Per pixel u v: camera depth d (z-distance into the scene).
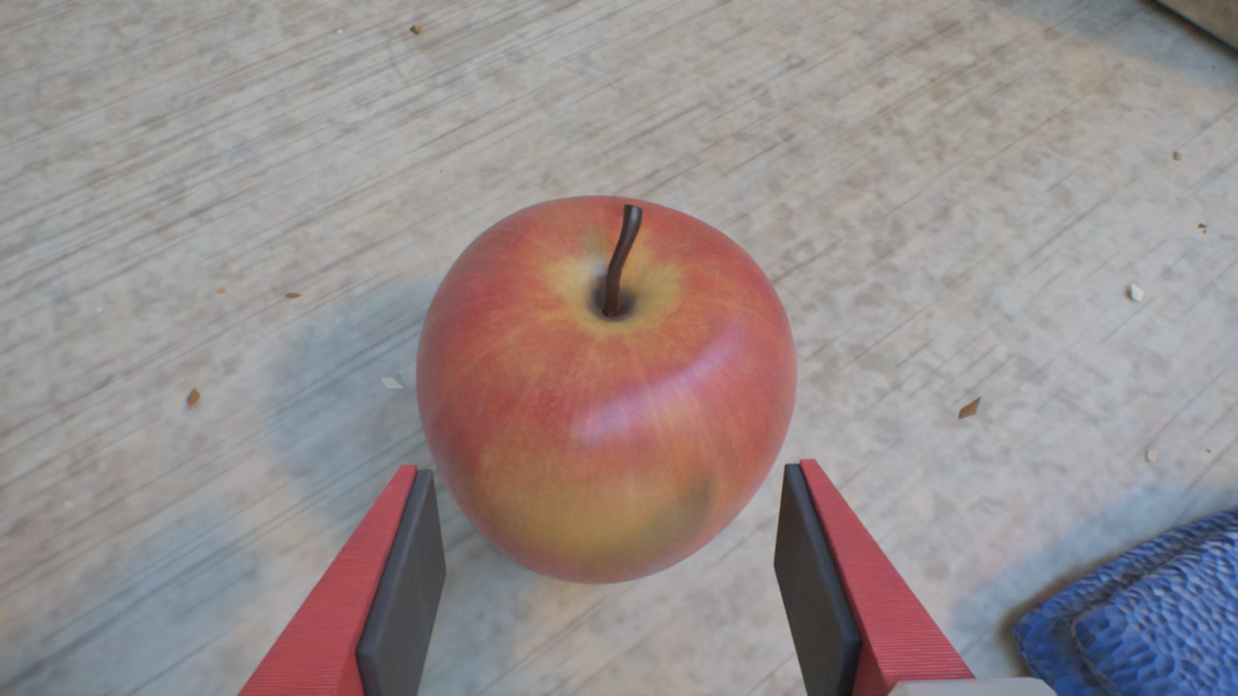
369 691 0.080
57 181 0.208
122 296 0.191
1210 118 0.236
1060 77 0.242
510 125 0.224
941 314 0.197
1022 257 0.207
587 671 0.153
